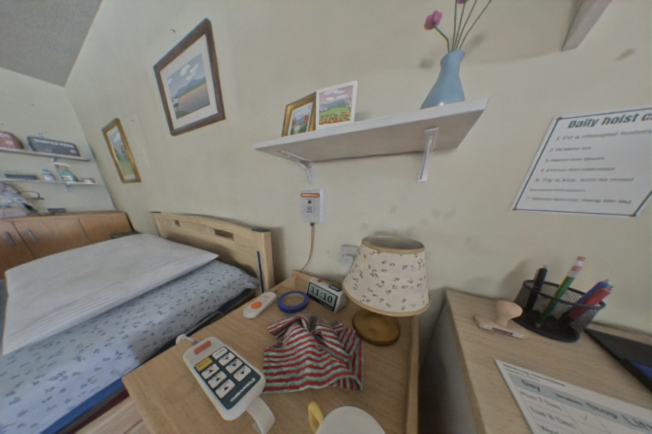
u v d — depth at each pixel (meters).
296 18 0.417
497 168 0.323
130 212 1.640
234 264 0.722
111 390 0.371
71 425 0.339
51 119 1.480
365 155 0.419
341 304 0.461
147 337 0.403
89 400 0.344
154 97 0.834
